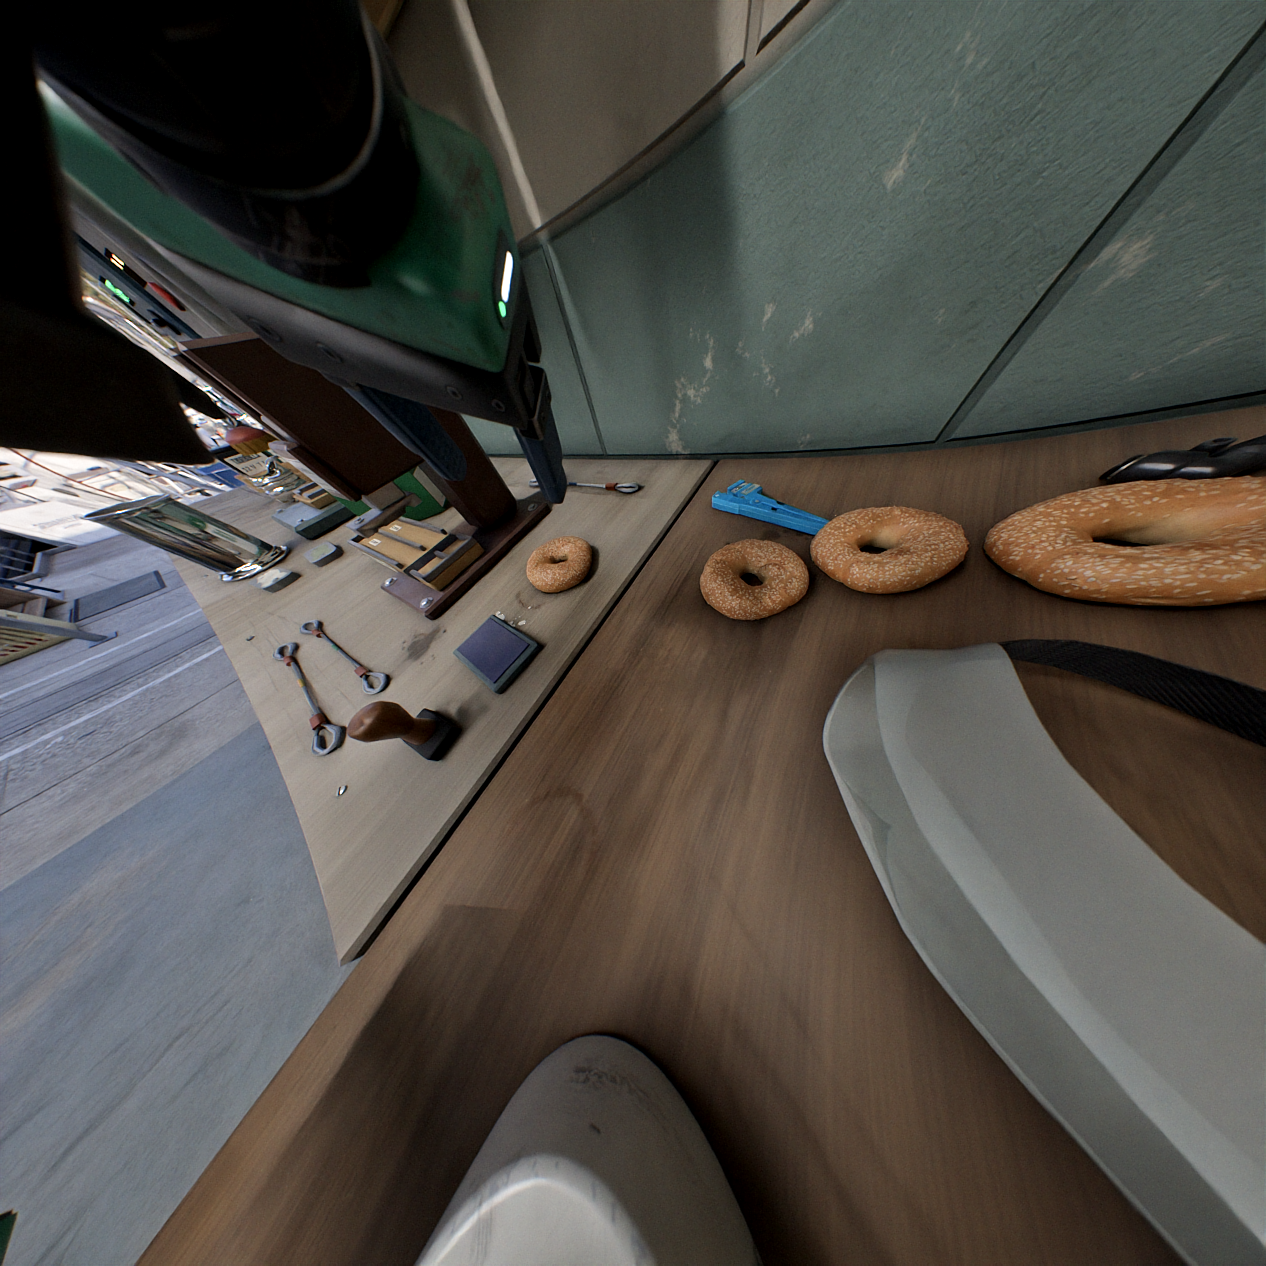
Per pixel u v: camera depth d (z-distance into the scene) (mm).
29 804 1718
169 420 58
